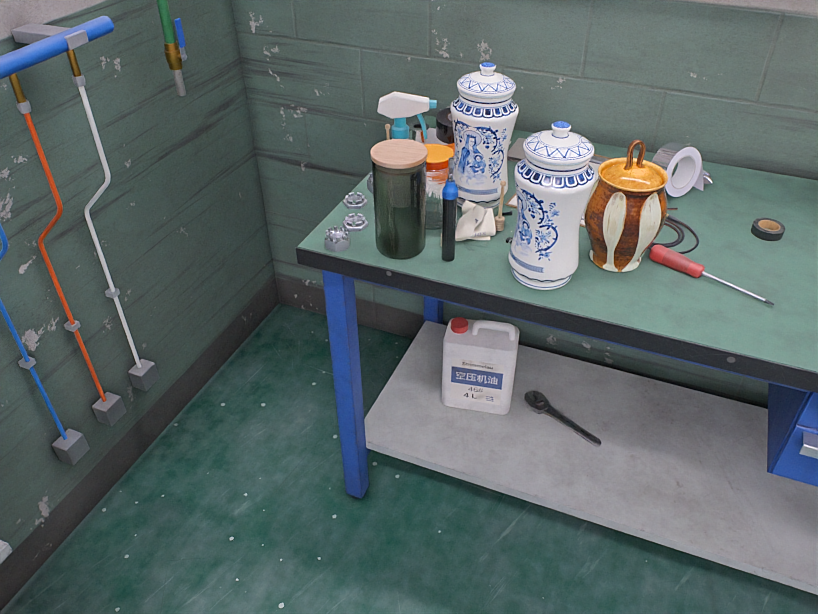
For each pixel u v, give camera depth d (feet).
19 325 4.976
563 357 6.778
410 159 3.969
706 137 5.384
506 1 5.369
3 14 4.283
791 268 4.280
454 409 6.248
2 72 3.866
